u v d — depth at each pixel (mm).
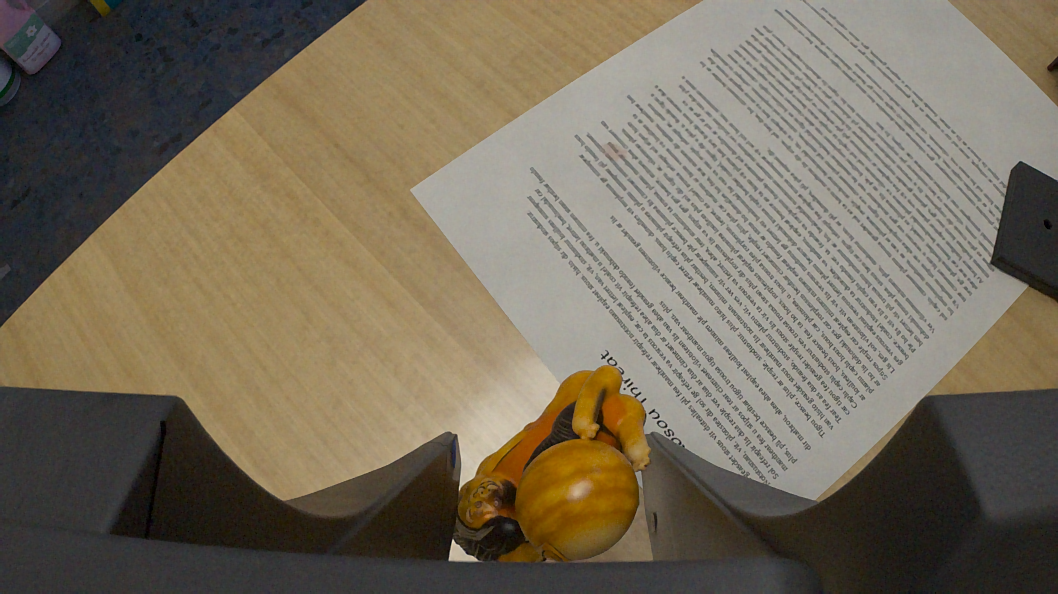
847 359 280
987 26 333
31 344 302
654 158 314
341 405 285
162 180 326
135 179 1333
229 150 329
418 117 328
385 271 303
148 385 292
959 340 279
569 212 307
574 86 328
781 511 81
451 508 143
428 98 331
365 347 293
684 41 334
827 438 270
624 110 323
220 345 296
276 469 278
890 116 316
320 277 304
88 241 318
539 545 127
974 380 273
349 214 313
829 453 268
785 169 309
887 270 291
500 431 279
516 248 303
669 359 284
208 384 291
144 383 293
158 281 308
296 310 300
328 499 92
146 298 306
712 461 270
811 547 62
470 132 323
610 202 308
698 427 275
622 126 320
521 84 331
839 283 290
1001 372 274
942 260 291
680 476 114
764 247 297
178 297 305
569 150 317
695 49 332
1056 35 330
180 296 305
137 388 292
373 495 96
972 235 294
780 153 312
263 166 324
